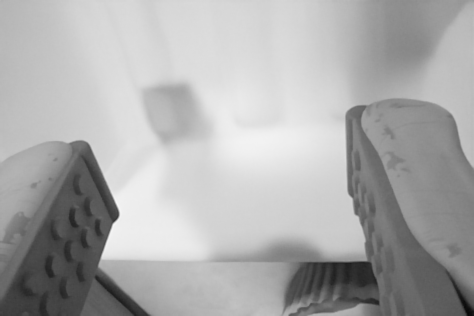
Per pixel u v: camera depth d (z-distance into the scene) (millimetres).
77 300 62
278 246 109
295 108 115
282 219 111
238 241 111
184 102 118
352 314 150
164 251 115
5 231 54
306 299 162
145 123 124
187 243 114
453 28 89
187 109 119
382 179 52
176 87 115
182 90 116
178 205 119
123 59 113
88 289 65
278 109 115
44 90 107
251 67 106
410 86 106
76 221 63
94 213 68
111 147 127
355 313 150
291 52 106
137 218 120
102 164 125
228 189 118
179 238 115
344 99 109
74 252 61
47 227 57
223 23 101
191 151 125
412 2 95
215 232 113
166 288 212
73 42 110
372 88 106
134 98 120
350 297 152
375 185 52
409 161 52
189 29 106
